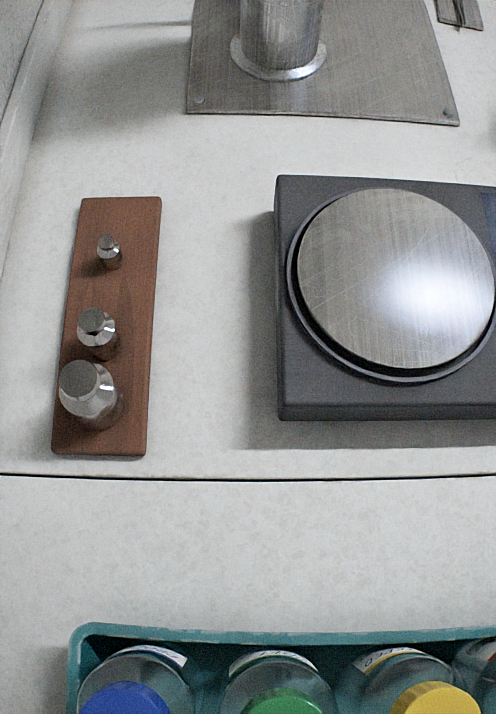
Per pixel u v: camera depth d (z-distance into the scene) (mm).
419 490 421
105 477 423
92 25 584
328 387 394
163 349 453
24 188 503
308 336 406
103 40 574
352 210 427
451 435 436
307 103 538
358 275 408
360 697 295
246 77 548
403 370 399
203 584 394
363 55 566
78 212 495
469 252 418
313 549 405
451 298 404
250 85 544
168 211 497
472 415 418
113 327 412
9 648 372
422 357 388
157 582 393
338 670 372
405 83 554
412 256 415
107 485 416
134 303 453
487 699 299
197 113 537
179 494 416
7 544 398
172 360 450
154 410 436
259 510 413
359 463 427
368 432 435
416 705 252
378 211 427
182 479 426
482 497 419
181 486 418
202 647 375
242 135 528
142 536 404
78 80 552
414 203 431
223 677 352
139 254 468
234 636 333
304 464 426
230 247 486
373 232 420
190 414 436
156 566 397
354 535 409
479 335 396
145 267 464
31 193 501
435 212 429
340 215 425
